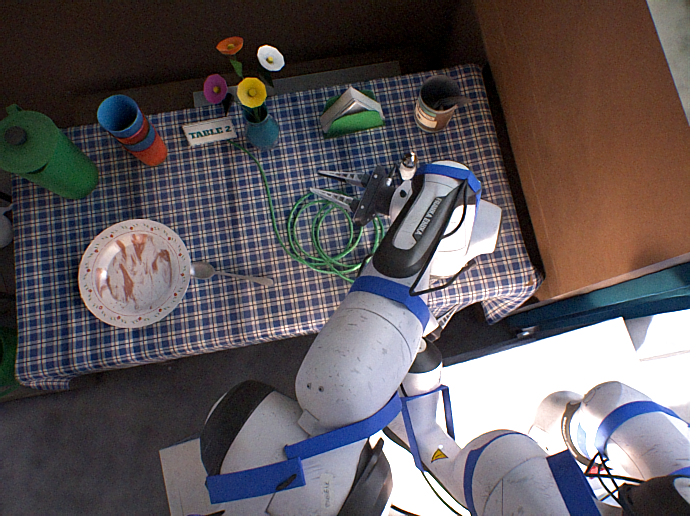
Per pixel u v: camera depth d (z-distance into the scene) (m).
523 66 1.127
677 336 1.865
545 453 0.575
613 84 0.820
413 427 0.780
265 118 1.057
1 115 1.631
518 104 1.187
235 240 1.136
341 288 1.114
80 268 1.093
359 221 0.885
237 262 1.125
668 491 0.485
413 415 0.772
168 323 1.091
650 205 0.781
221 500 0.517
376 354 0.524
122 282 1.108
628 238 0.852
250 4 1.352
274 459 0.502
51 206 1.146
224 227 1.142
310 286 1.115
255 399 0.533
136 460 1.748
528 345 1.150
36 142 0.968
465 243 0.750
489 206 0.809
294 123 1.196
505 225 1.144
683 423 0.767
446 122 1.163
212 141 1.182
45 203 1.147
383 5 1.450
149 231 1.117
